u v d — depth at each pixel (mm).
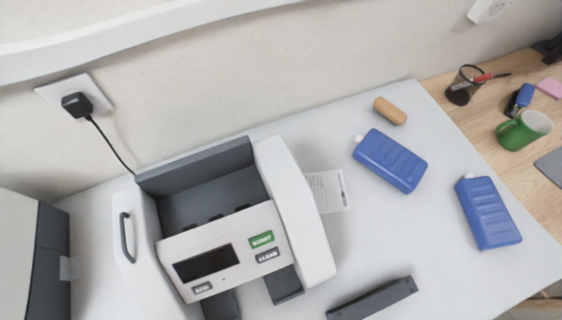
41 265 416
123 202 363
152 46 380
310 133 638
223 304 434
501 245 464
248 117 625
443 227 517
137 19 318
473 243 498
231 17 396
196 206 418
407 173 544
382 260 489
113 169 572
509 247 490
